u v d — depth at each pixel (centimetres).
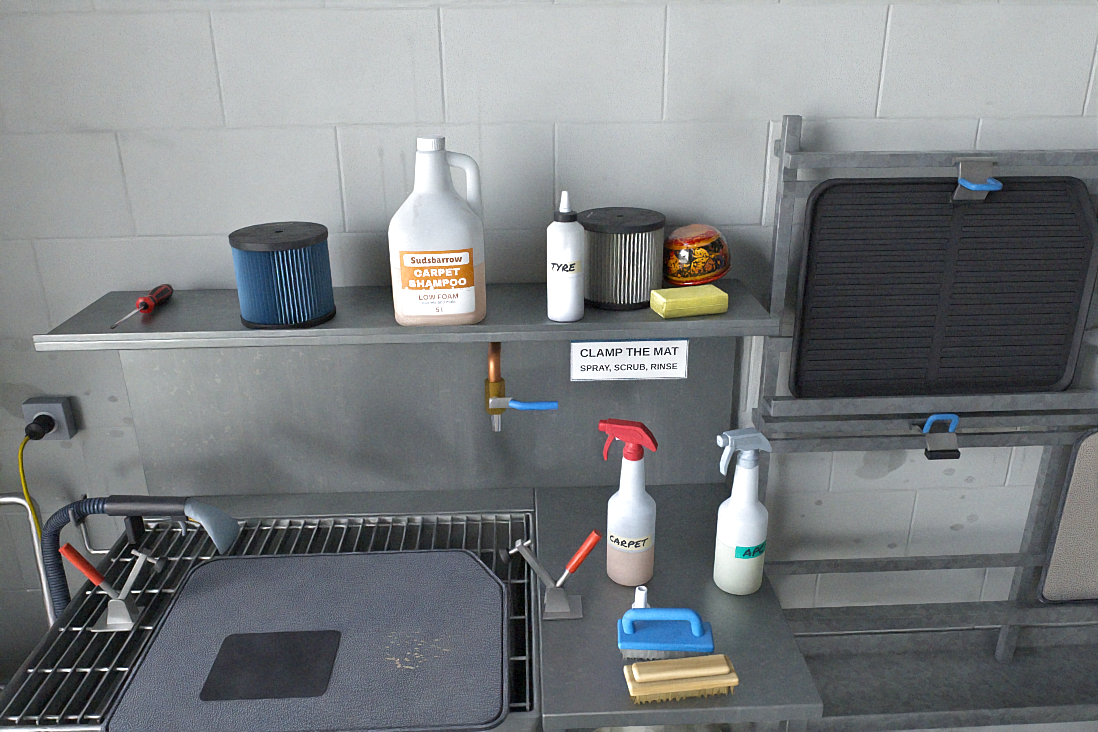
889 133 160.3
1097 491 179.8
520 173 160.8
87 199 159.6
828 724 179.3
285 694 125.7
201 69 151.8
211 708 123.3
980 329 165.0
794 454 185.3
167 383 171.5
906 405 165.0
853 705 187.8
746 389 179.0
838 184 152.9
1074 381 172.4
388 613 143.2
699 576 153.3
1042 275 161.7
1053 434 175.4
